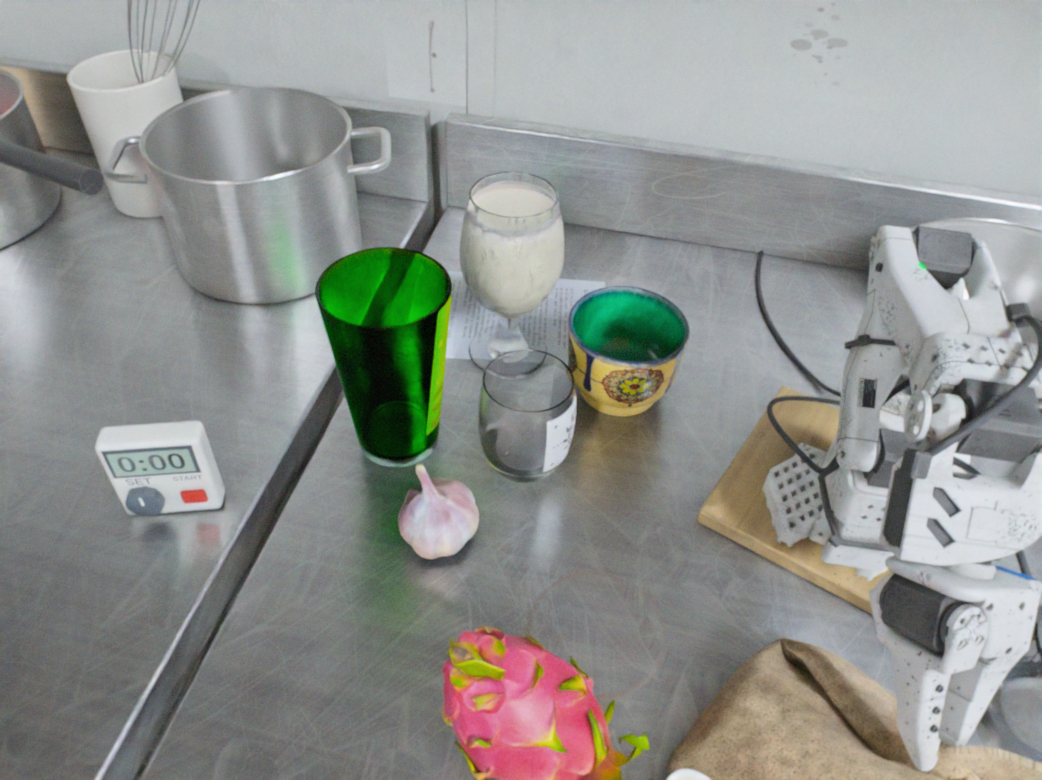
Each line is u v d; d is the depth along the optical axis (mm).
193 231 689
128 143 731
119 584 524
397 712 471
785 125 765
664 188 801
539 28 753
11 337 694
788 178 765
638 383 608
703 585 542
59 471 590
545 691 403
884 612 360
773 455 610
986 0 654
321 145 802
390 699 477
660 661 501
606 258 812
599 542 564
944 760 362
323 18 791
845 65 715
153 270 771
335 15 787
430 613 519
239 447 614
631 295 661
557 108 804
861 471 466
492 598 529
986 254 428
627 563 552
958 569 349
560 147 796
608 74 769
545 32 754
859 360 457
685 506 590
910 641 354
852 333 742
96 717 461
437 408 584
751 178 774
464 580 538
